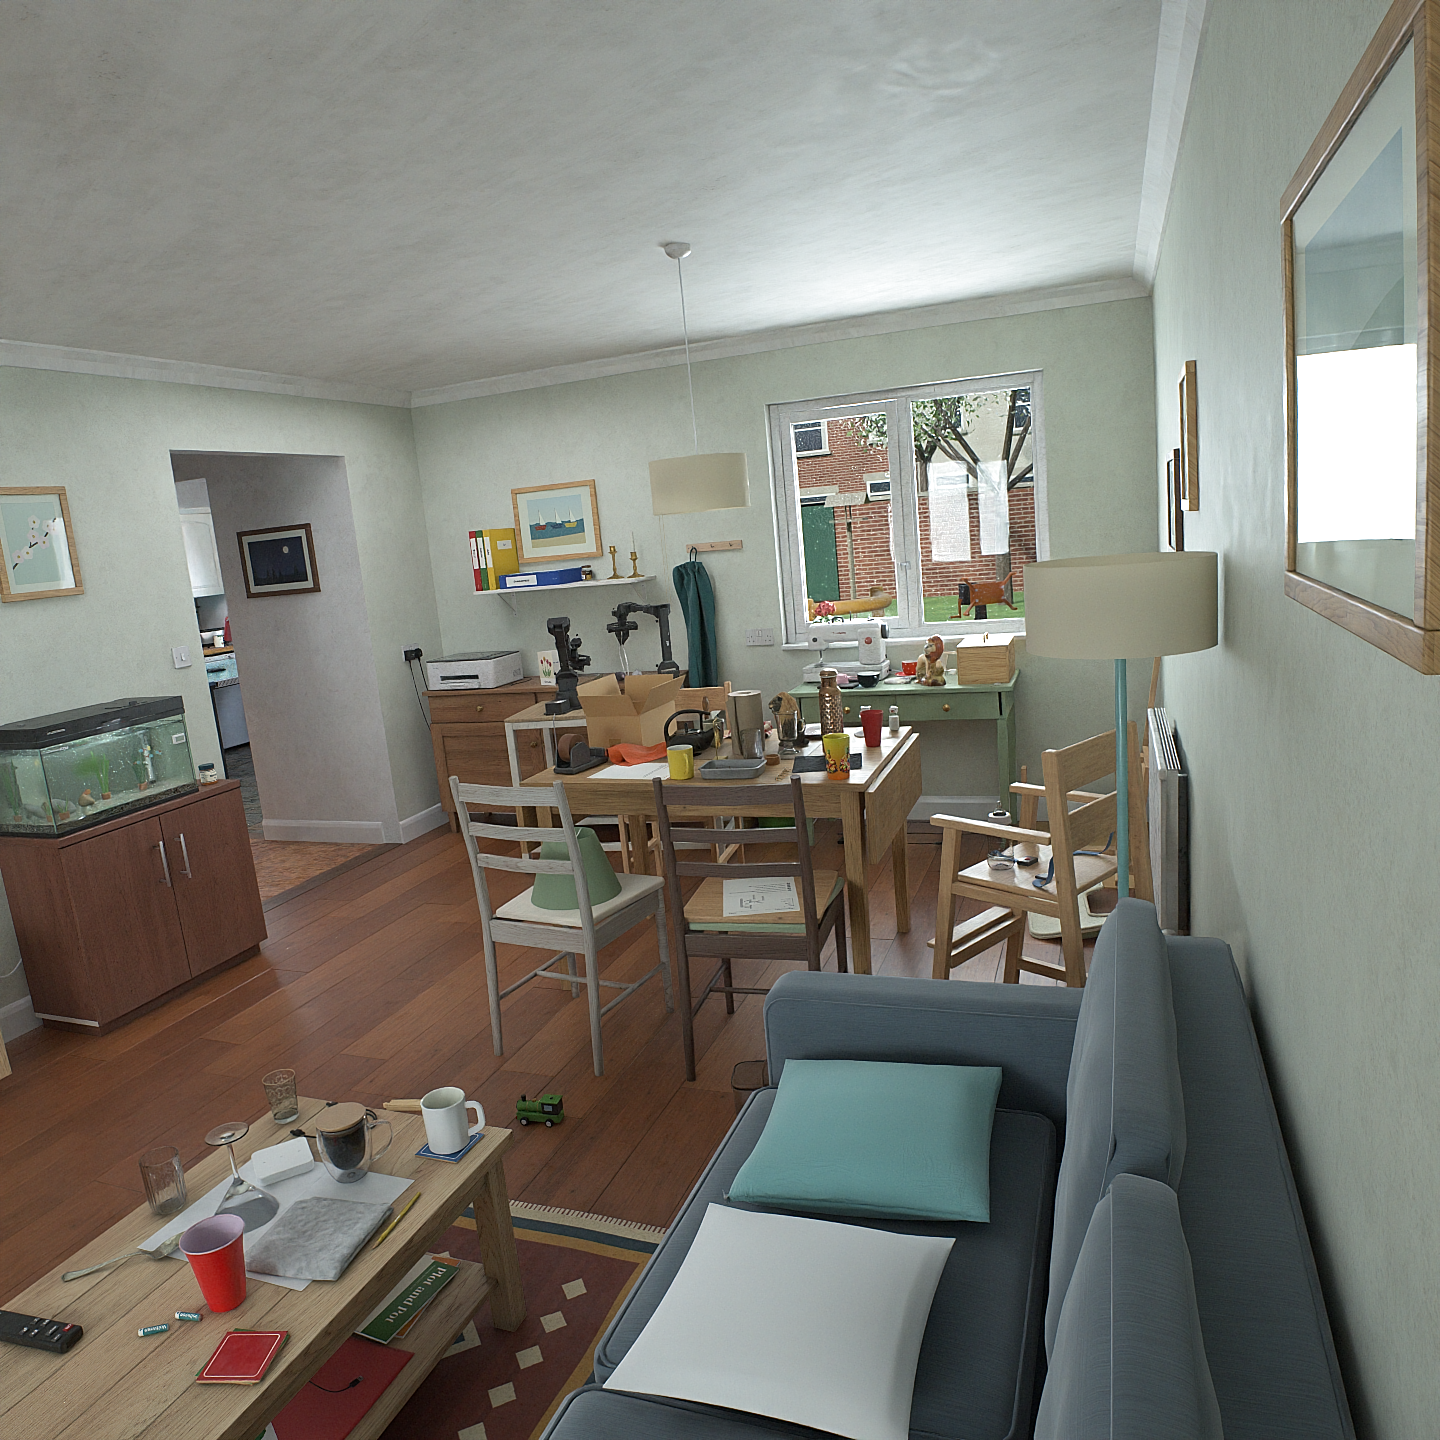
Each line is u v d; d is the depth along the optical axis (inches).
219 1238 62.18
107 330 139.49
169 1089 122.17
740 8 69.49
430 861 206.16
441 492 227.24
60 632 148.16
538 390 214.04
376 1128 79.72
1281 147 45.63
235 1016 141.33
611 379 207.93
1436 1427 25.68
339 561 211.49
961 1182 61.05
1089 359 176.55
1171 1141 42.29
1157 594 72.68
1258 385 56.18
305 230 107.46
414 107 80.31
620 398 208.11
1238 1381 33.15
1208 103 73.60
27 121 74.07
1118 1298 33.41
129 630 159.15
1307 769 44.91
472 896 182.86
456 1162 74.12
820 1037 79.77
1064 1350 34.87
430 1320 74.34
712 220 118.88
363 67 72.56
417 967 153.30
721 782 124.90
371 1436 64.36
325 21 65.50
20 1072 129.26
